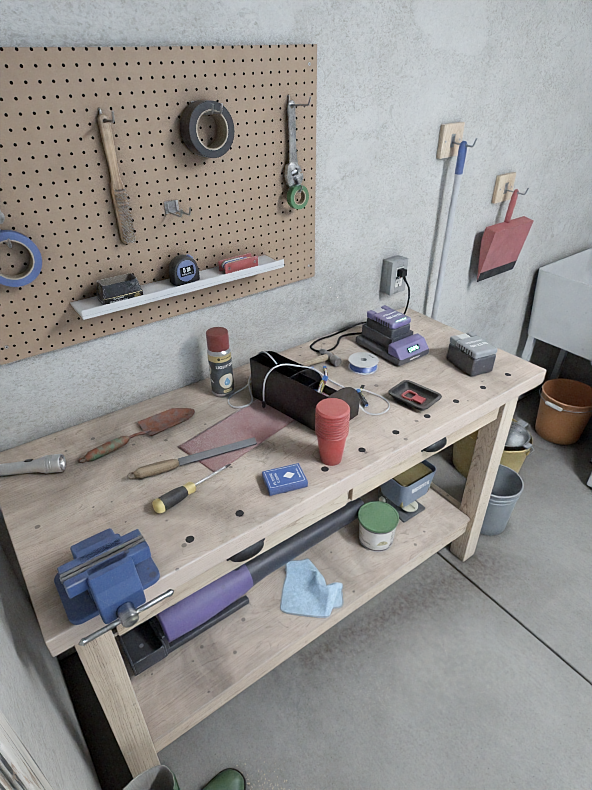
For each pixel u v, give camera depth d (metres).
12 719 0.678
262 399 1.464
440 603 1.942
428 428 1.365
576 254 2.567
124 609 0.871
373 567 1.783
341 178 1.548
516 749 1.547
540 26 1.746
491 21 1.614
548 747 1.551
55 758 0.893
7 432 1.302
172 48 1.106
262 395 1.456
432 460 2.604
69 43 1.020
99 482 1.213
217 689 1.456
